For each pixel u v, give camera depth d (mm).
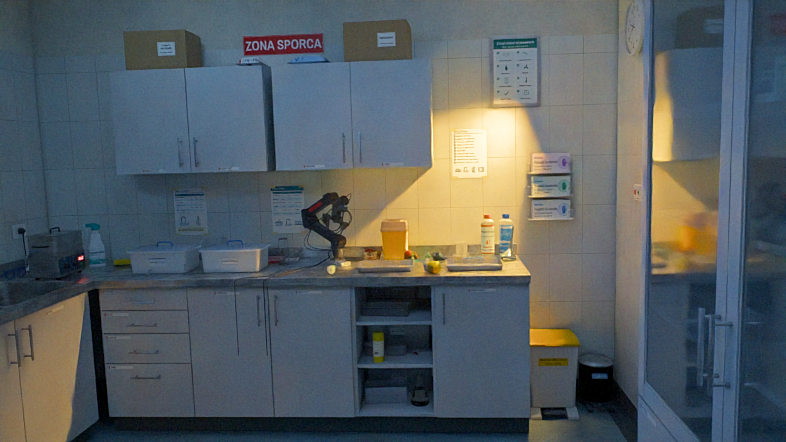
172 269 3600
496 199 3888
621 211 3725
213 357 3487
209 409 3524
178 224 4048
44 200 4070
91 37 3952
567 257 3898
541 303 3943
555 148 3828
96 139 4023
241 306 3442
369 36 3542
